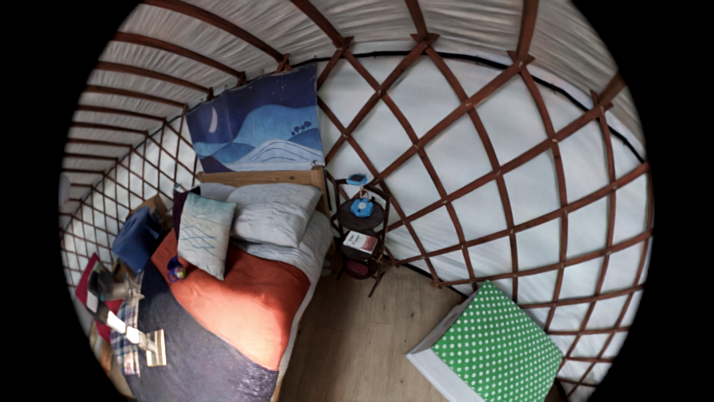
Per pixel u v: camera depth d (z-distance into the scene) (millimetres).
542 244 529
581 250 307
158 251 734
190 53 349
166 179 1254
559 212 389
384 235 915
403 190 1019
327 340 967
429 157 816
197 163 1319
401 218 1100
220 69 628
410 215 1032
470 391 359
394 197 1088
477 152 647
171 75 429
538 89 288
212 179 1260
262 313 575
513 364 335
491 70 395
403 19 376
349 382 728
